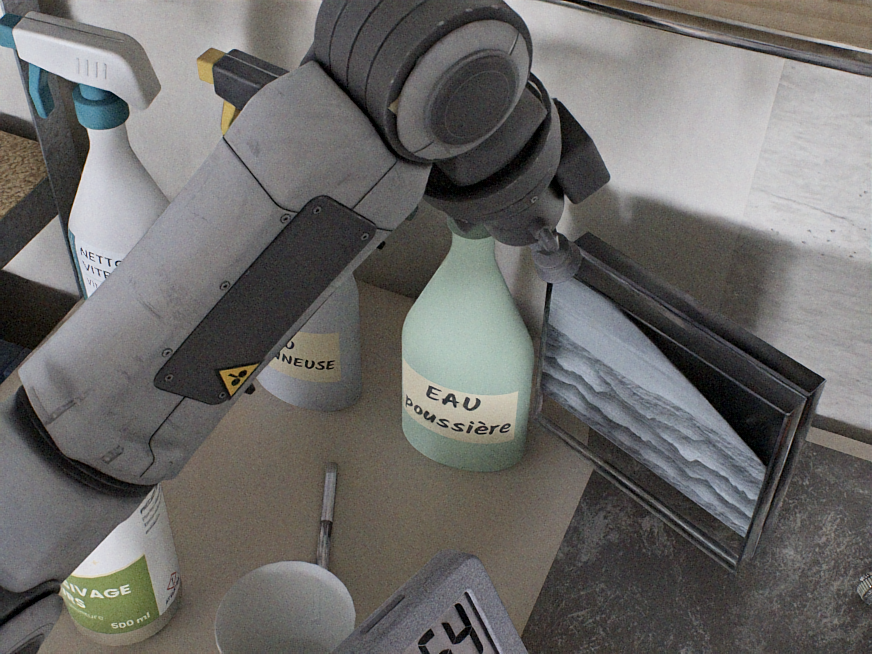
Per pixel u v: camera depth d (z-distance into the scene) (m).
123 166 0.838
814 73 0.749
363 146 0.461
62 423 0.487
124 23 0.958
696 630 0.796
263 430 0.905
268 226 0.464
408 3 0.450
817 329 0.875
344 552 0.833
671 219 0.864
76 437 0.484
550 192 0.564
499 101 0.468
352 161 0.463
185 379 0.494
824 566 0.831
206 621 0.796
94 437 0.486
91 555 0.708
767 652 0.786
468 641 0.726
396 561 0.829
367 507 0.859
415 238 0.981
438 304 0.791
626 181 0.859
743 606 0.809
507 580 0.820
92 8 0.962
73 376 0.494
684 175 0.836
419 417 0.862
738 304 0.889
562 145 0.554
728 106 0.788
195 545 0.835
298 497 0.864
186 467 0.881
